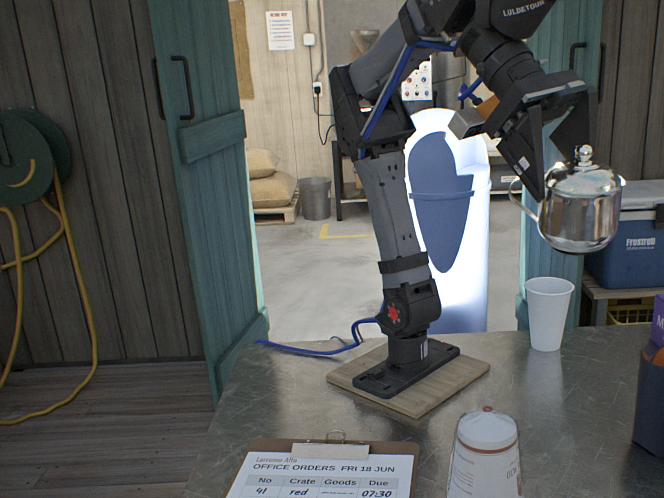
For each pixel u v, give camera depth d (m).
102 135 2.556
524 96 0.659
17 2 2.351
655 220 2.407
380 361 1.060
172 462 2.260
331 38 5.315
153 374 2.862
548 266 2.540
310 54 5.332
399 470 0.807
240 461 0.833
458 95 0.766
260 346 1.149
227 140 2.374
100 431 2.449
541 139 0.669
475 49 0.711
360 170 0.937
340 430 0.886
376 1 5.230
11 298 2.790
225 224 2.423
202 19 2.182
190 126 2.079
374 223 0.953
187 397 2.671
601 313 2.537
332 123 5.578
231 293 2.494
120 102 2.513
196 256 2.186
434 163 2.616
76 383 2.801
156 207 2.681
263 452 0.848
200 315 2.254
